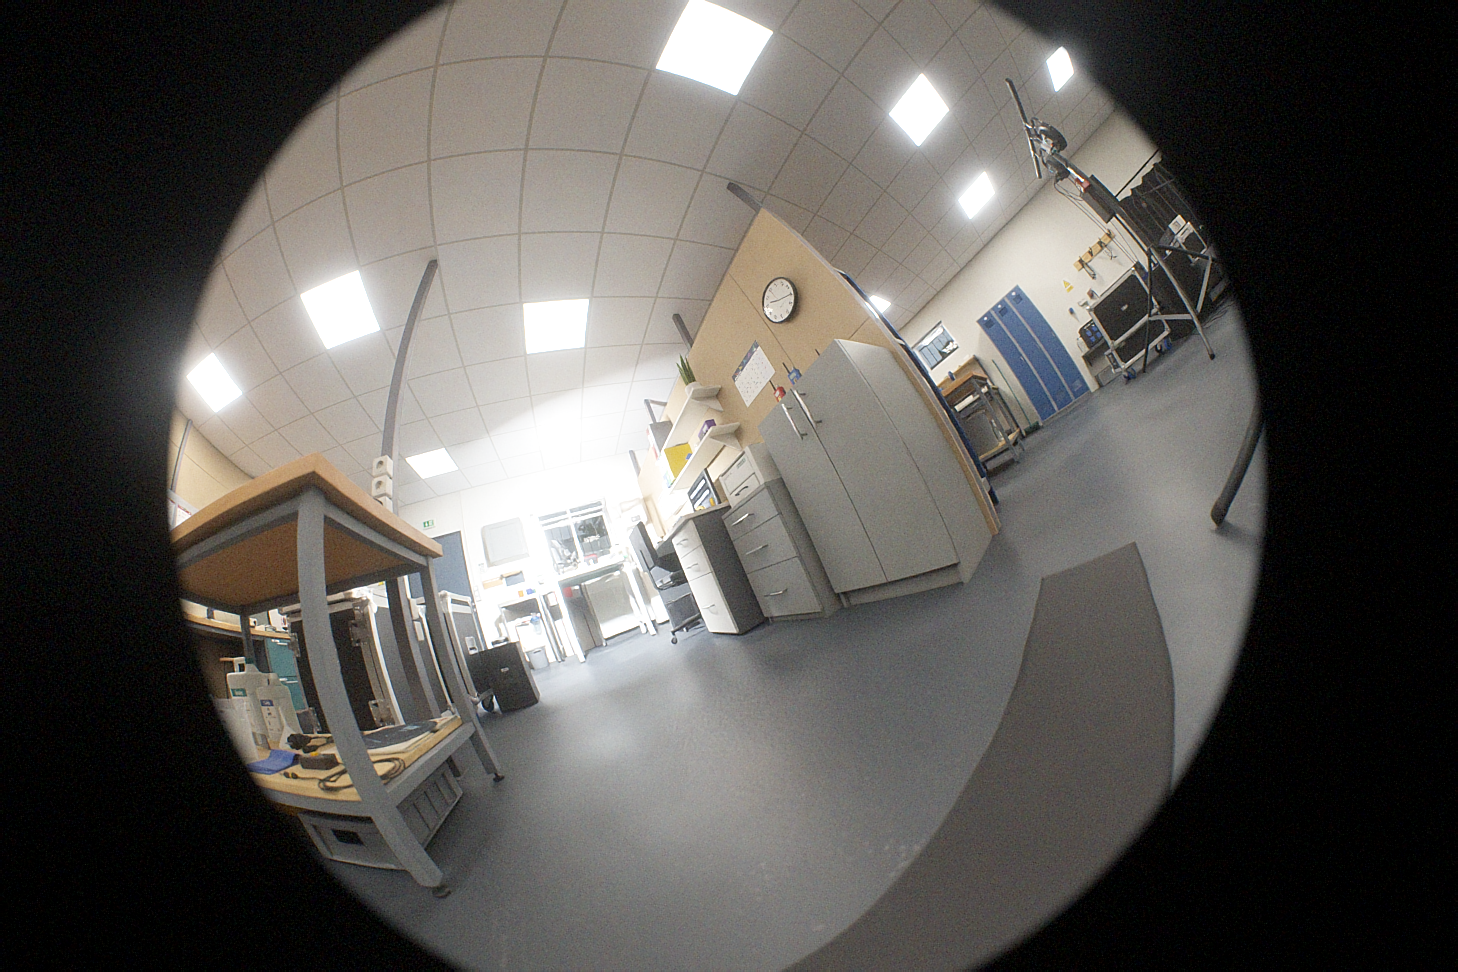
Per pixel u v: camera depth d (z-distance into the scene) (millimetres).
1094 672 161
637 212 1660
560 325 2306
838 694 577
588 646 3637
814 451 1172
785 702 652
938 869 91
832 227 2290
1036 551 585
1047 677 232
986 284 3078
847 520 1102
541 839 268
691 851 243
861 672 624
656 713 863
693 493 2745
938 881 76
